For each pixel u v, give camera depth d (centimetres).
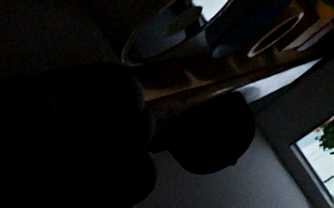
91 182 9.2
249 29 50.0
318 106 358.3
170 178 241.2
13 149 5.4
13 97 5.7
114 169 9.5
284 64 102.3
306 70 164.3
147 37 27.6
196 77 62.8
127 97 6.7
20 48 27.5
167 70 57.4
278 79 108.8
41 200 7.3
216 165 68.5
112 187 9.3
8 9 22.8
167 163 247.9
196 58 67.1
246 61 85.2
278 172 356.7
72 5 27.0
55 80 6.2
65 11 27.1
